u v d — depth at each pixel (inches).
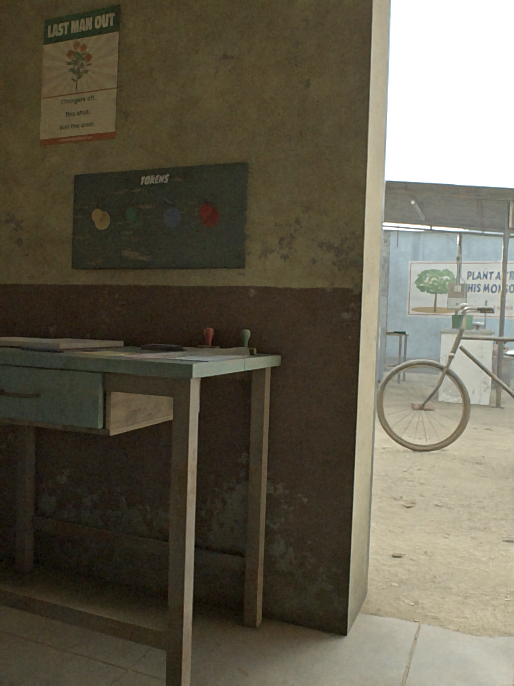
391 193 283.82
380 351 351.15
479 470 144.56
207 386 70.10
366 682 55.92
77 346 61.65
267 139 66.84
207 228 68.89
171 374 48.00
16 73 79.94
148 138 72.49
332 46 63.93
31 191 79.24
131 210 71.37
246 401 68.31
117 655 58.97
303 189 65.40
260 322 67.52
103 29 74.53
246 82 67.66
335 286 64.28
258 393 64.78
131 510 74.27
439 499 119.15
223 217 68.12
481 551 91.21
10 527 81.59
